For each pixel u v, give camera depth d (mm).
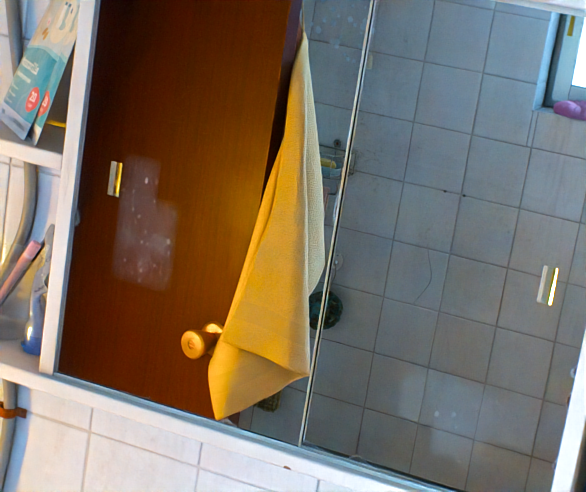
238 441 1459
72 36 1501
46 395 1743
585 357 1311
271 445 1453
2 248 1731
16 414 1759
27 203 1683
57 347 1542
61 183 1498
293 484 1630
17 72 1625
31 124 1549
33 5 1653
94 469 1734
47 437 1754
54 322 1533
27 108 1546
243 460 1650
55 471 1758
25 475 1777
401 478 1417
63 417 1739
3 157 1705
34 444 1763
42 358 1547
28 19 1659
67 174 1494
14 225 1717
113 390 1522
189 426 1479
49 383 1538
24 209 1686
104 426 1718
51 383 1537
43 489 1770
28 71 1587
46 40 1570
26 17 1661
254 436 1465
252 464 1646
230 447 1464
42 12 1650
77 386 1529
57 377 1546
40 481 1769
